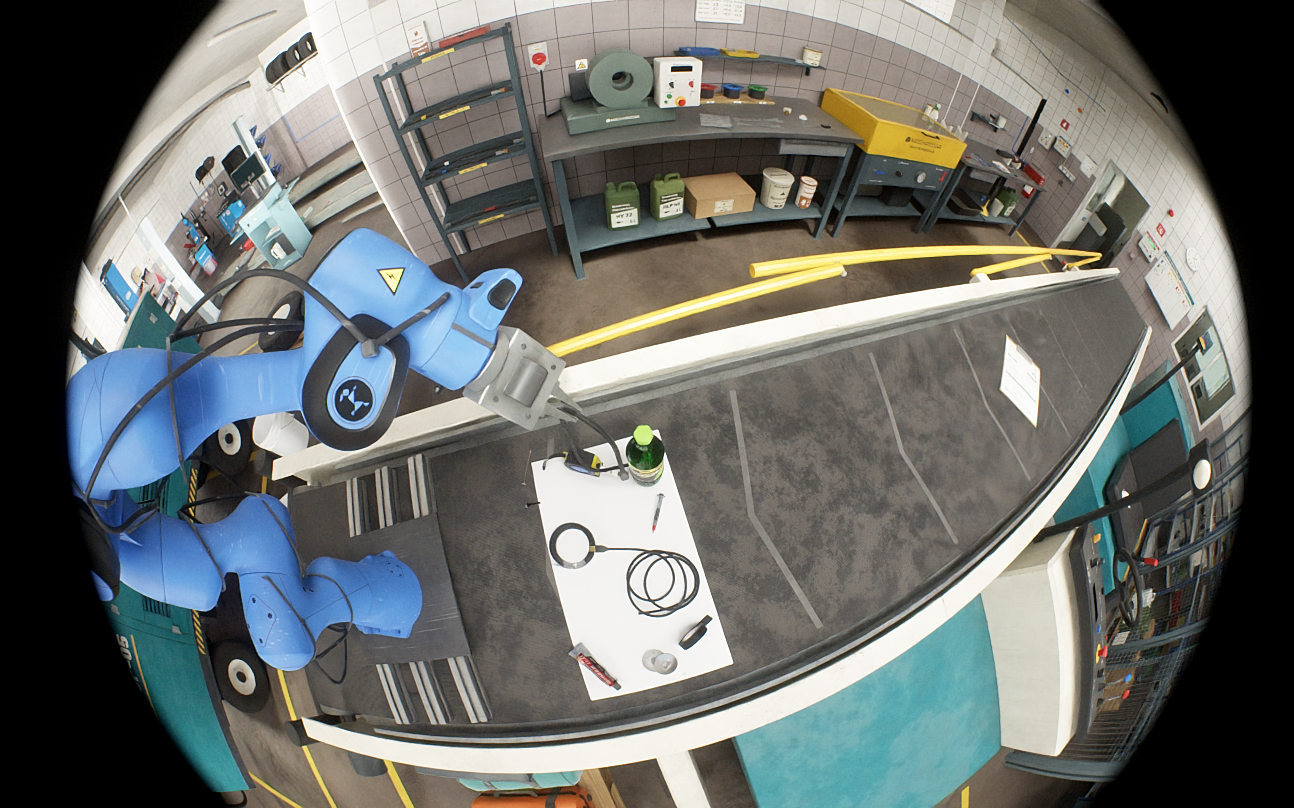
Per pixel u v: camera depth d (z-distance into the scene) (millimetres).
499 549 663
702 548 672
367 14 656
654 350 805
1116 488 725
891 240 2537
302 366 194
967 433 769
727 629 601
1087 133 1337
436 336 273
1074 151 1755
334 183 3488
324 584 347
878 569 638
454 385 315
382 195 1708
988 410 799
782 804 543
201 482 1380
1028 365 872
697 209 2115
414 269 249
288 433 1529
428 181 1521
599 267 2284
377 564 515
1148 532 1064
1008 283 991
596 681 553
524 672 554
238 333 148
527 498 711
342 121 4004
